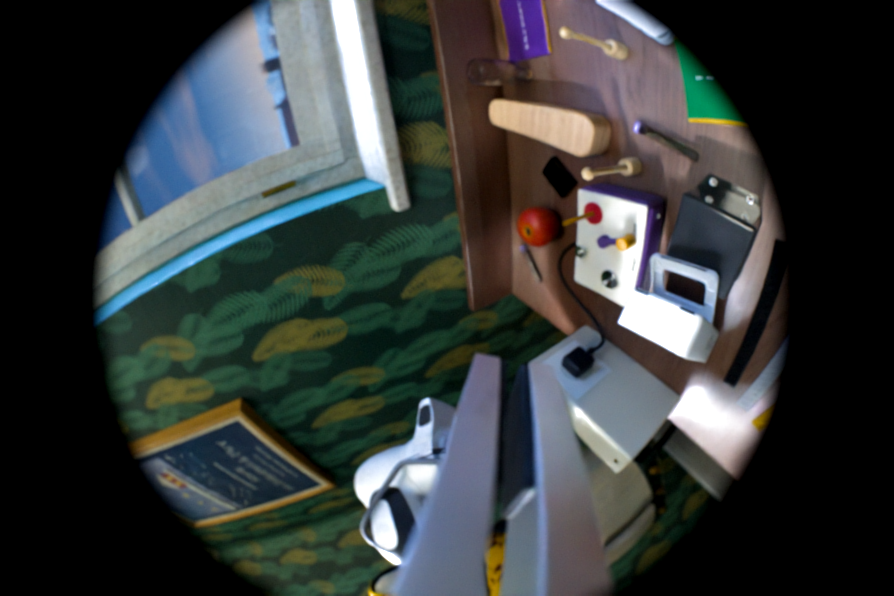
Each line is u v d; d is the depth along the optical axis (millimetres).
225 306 380
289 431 572
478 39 320
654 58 165
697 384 265
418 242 506
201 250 374
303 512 792
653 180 246
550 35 252
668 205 242
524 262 551
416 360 654
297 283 430
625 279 283
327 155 475
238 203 432
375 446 758
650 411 293
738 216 139
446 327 647
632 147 251
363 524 277
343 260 453
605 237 280
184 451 410
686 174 205
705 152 174
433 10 270
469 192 458
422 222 489
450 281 586
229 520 578
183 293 330
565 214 401
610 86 232
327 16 328
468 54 329
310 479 660
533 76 319
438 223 506
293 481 631
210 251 350
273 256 389
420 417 361
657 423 276
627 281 281
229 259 353
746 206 152
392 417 722
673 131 195
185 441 403
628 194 252
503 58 344
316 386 549
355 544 841
